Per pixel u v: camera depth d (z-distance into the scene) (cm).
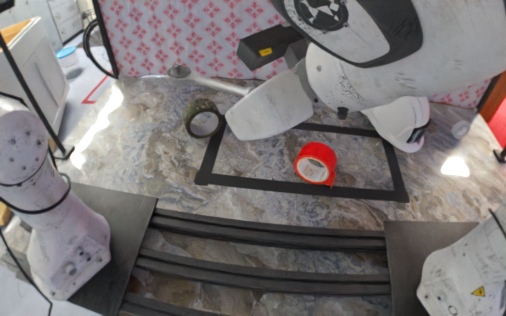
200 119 86.1
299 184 68.2
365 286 45.5
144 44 96.4
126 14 86.5
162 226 56.7
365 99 21.3
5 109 22.7
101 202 58.2
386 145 77.8
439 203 62.3
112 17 87.3
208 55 98.0
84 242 43.7
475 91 87.5
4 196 28.0
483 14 9.9
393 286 44.3
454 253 38.3
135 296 44.1
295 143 78.4
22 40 132.0
